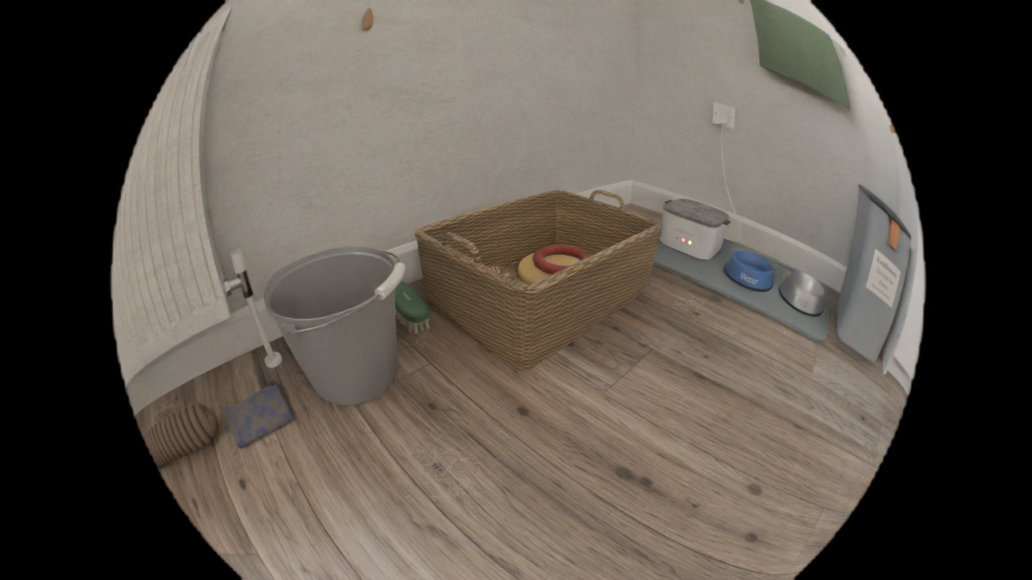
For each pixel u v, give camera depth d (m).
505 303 0.580
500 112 0.884
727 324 0.741
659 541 0.333
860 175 0.656
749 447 0.444
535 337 0.599
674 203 1.103
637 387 0.591
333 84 0.565
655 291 0.865
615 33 1.046
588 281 0.646
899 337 0.388
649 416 0.532
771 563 0.215
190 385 0.473
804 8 0.401
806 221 0.932
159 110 0.170
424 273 0.757
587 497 0.411
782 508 0.312
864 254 0.528
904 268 0.363
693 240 1.007
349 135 0.644
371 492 0.398
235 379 0.533
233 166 0.479
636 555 0.320
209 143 0.411
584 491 0.420
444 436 0.501
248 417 0.448
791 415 0.479
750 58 0.839
